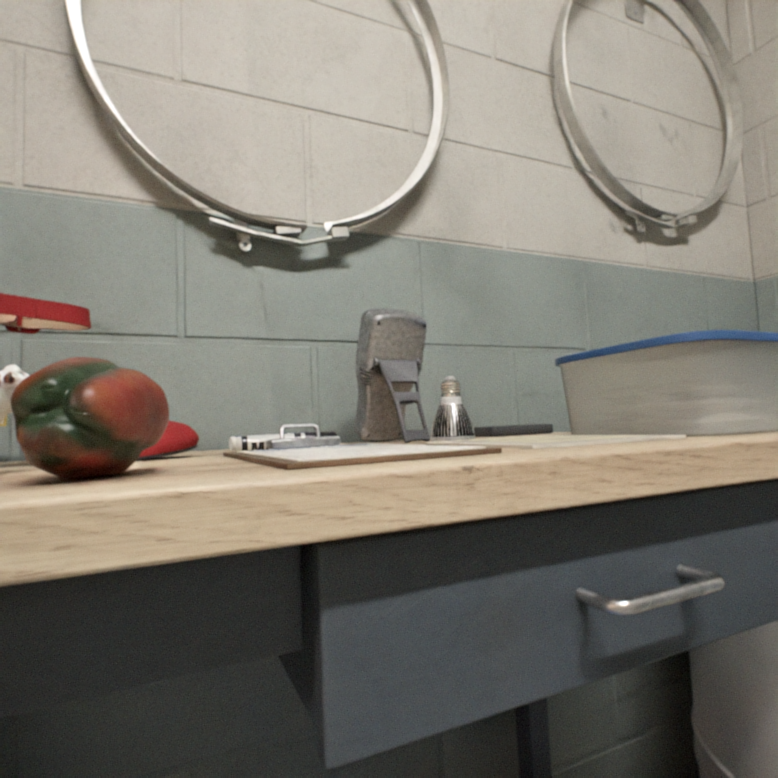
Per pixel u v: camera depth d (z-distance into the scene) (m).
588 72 1.173
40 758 0.647
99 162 0.735
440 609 0.297
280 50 0.865
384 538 0.287
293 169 0.856
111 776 0.676
